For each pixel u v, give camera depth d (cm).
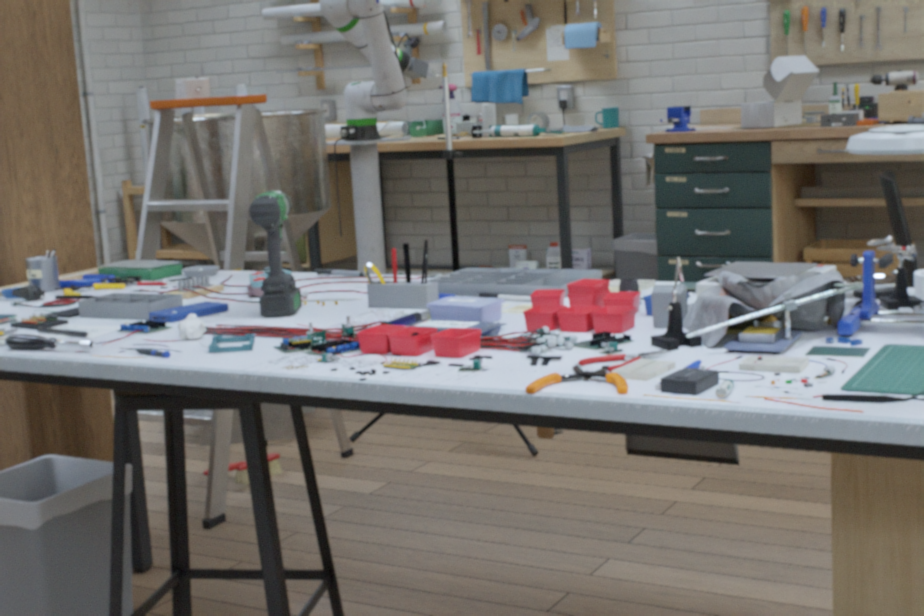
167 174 427.5
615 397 167.1
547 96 644.8
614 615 285.5
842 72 573.5
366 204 579.7
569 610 289.6
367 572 319.3
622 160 631.2
